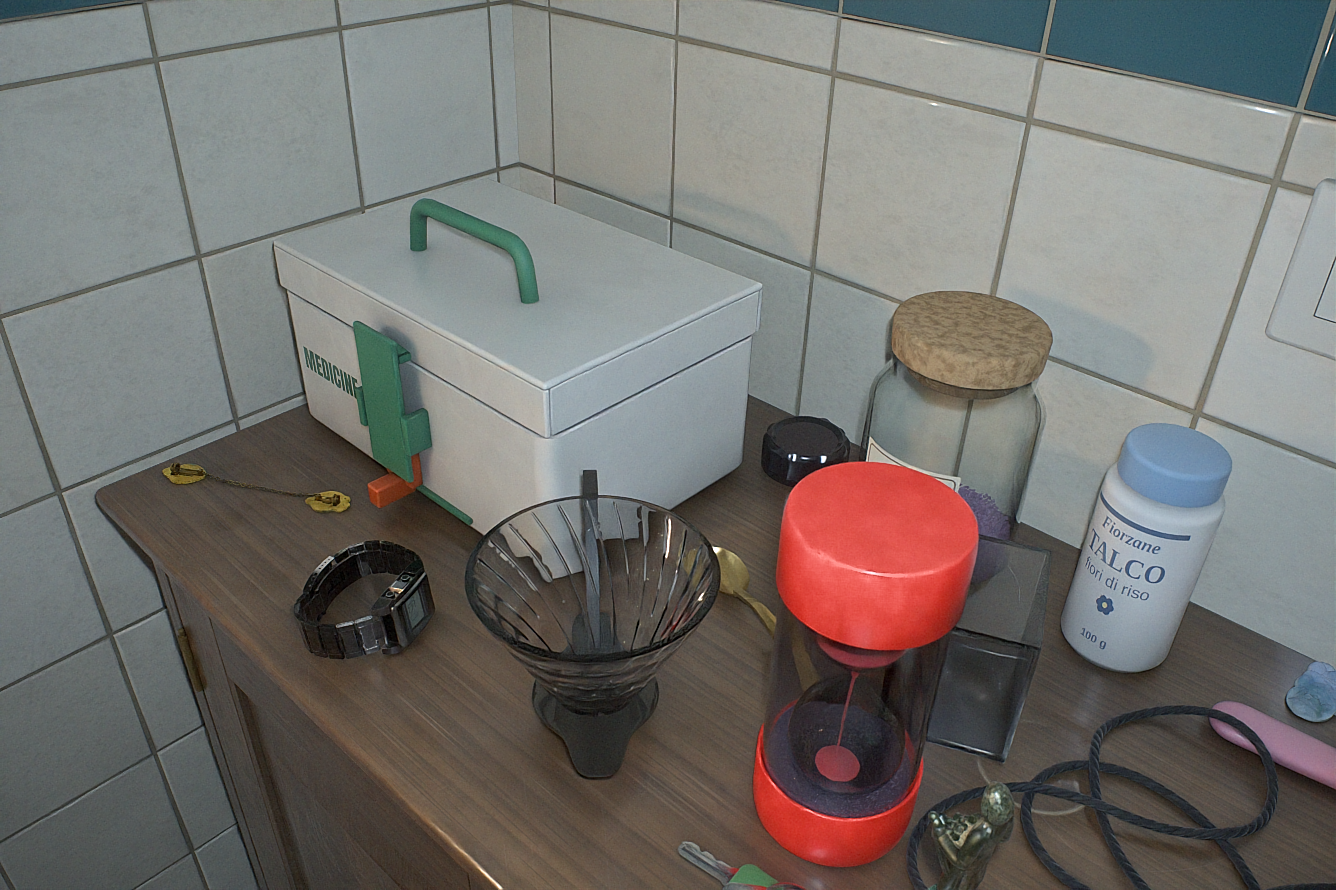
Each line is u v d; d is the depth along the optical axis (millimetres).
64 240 644
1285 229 508
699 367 627
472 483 622
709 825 477
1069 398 626
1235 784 503
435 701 536
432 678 549
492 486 607
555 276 642
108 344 691
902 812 451
